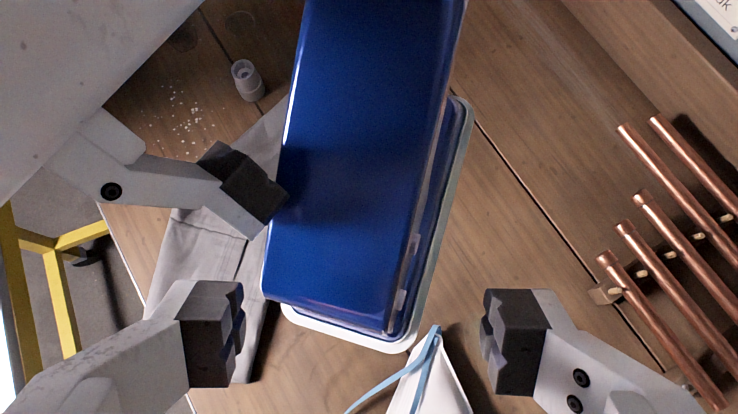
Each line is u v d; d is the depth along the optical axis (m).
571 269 0.505
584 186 0.532
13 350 0.462
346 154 0.118
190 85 0.577
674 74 0.511
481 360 0.480
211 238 0.517
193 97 0.573
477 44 0.587
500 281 0.503
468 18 0.598
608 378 0.085
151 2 0.078
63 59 0.073
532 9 0.600
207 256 0.511
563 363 0.094
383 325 0.127
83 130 0.084
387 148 0.115
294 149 0.120
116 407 0.080
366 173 0.117
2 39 0.068
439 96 0.110
